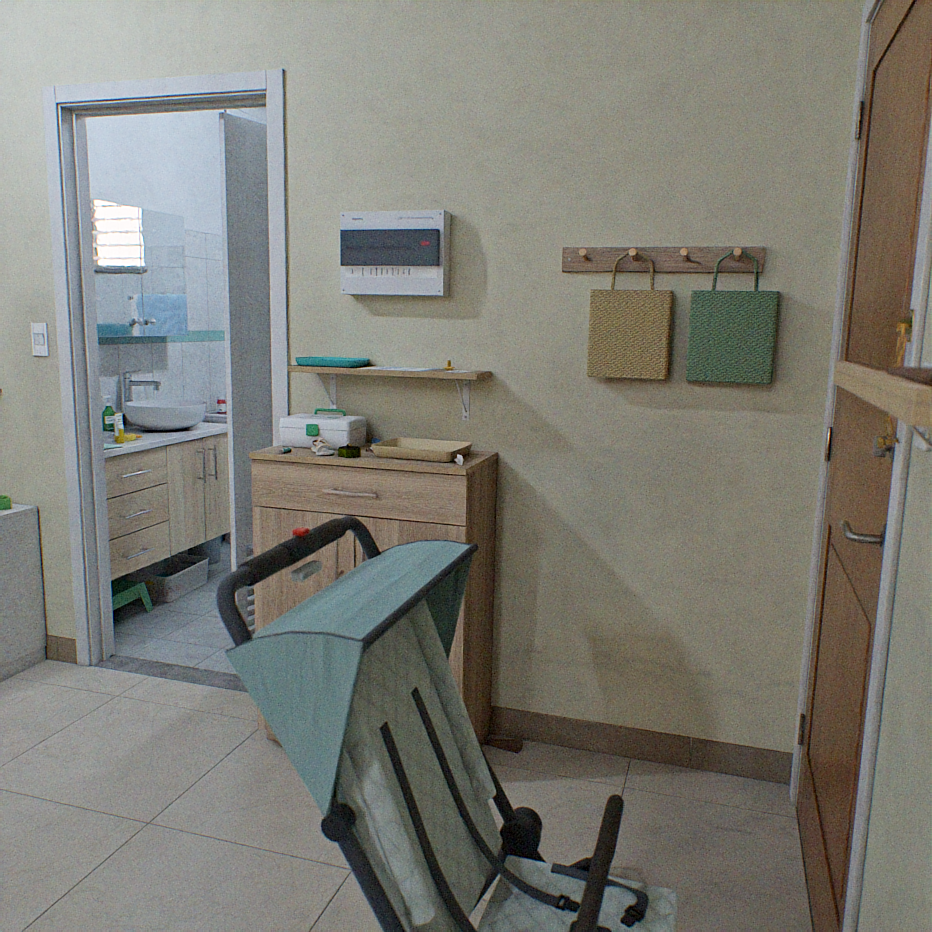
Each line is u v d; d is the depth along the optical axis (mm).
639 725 2609
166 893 1969
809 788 2133
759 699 2486
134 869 2051
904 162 1497
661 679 2565
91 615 3194
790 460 2355
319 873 2052
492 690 2739
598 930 1100
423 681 1201
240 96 2696
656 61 2295
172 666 3225
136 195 4104
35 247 2996
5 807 2295
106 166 3897
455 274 2556
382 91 2534
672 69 2286
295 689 911
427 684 1209
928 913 996
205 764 2536
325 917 1902
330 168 2621
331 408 2747
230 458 3030
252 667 923
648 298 2329
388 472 2365
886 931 1197
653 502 2487
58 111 2880
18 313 3064
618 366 2383
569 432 2529
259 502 2505
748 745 2518
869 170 1897
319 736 912
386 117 2543
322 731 909
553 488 2571
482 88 2445
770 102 2228
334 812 940
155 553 3719
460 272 2551
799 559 2390
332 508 2435
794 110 2215
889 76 1721
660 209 2352
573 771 2542
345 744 971
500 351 2553
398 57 2503
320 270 2686
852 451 1836
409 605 995
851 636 1688
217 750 2619
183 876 2030
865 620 1553
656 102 2312
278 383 2781
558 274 2464
